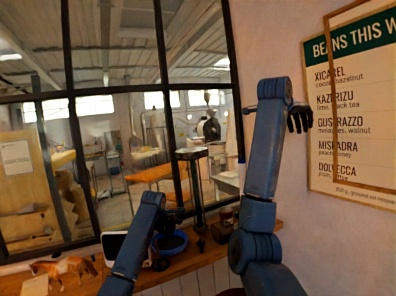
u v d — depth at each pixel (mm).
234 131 5695
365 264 607
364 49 518
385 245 542
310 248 845
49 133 6345
